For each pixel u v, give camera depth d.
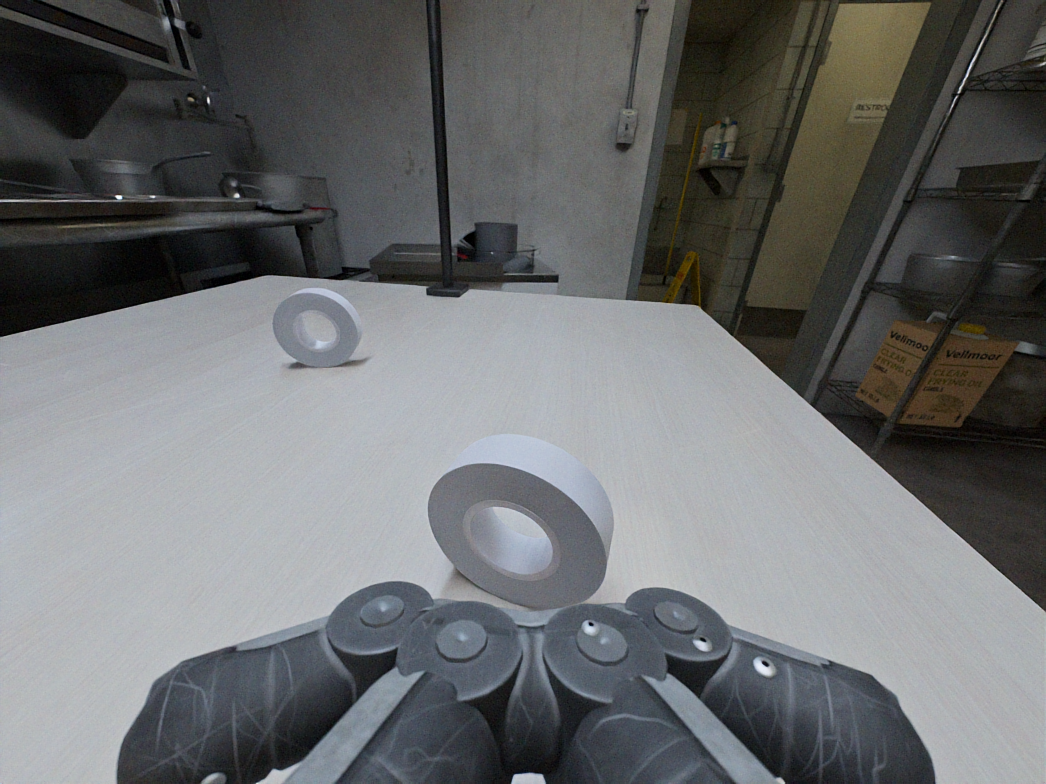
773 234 2.688
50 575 0.158
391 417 0.280
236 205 0.926
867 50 2.194
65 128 1.135
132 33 0.923
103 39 0.873
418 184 1.718
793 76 2.288
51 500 0.195
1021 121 1.349
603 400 0.317
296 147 1.717
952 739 0.120
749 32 2.802
